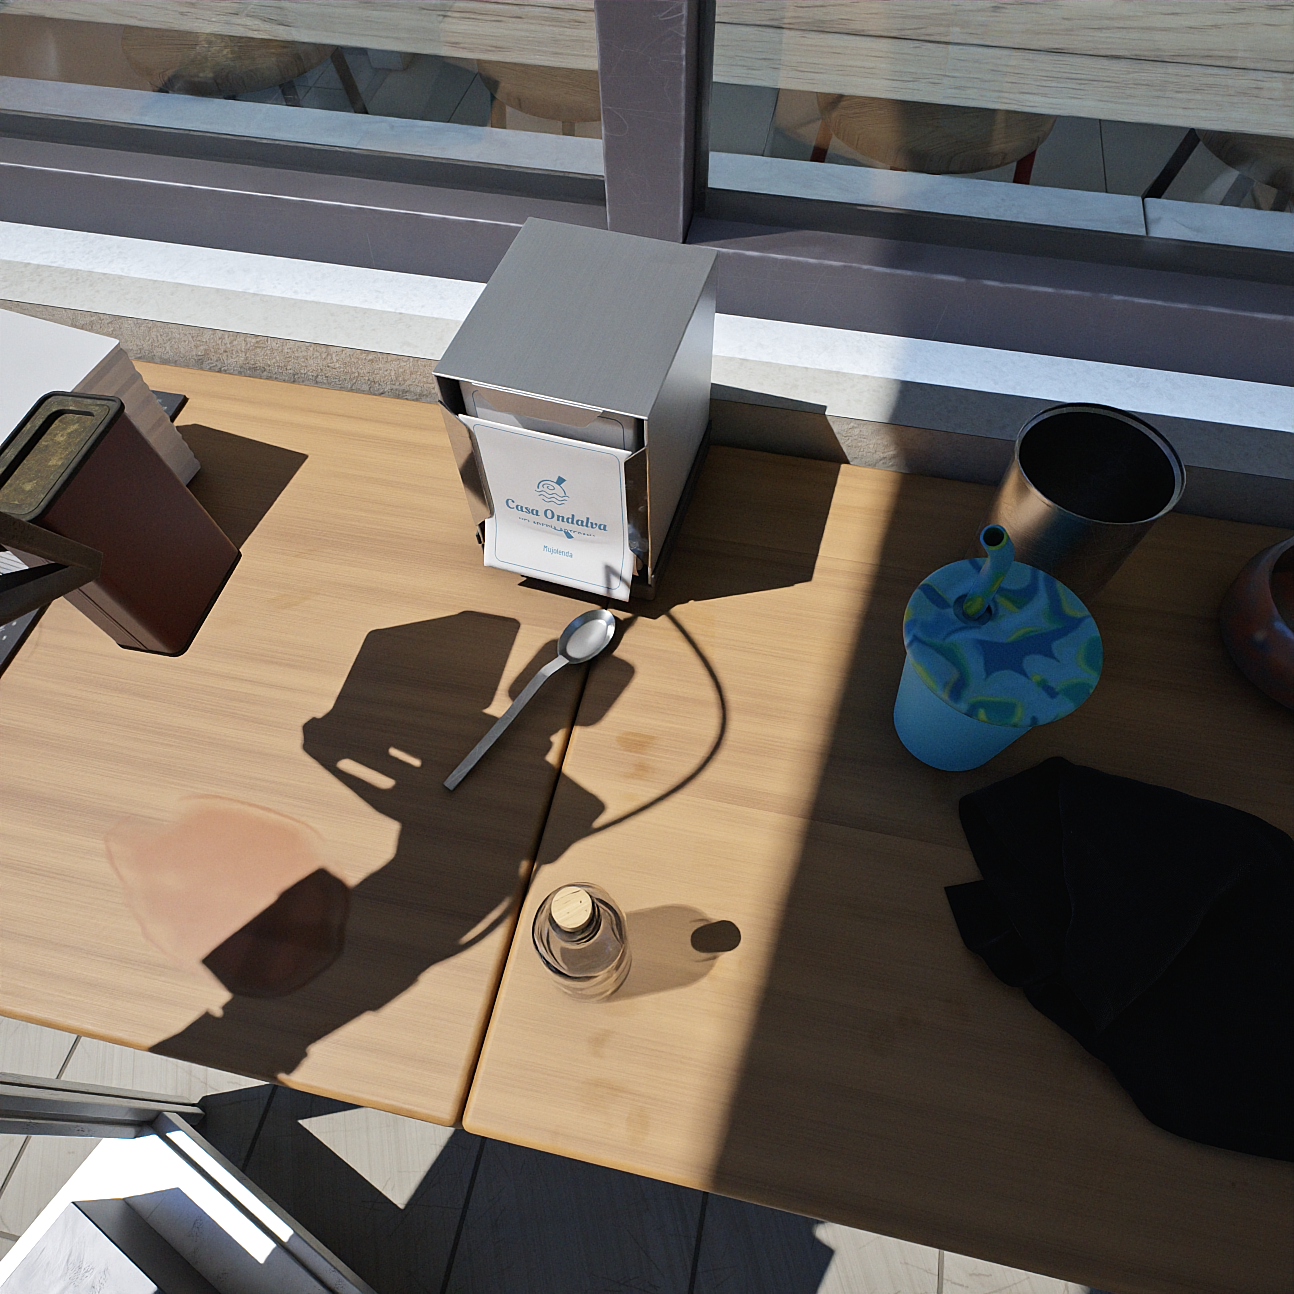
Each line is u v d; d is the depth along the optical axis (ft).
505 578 1.725
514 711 1.541
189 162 2.026
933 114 3.598
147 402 1.686
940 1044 1.283
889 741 1.534
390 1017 1.311
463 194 1.947
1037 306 1.792
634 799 1.484
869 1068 1.267
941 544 1.755
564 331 1.358
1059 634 1.290
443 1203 3.737
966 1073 1.262
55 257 2.109
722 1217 3.697
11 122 2.124
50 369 1.551
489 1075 1.269
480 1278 3.600
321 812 1.480
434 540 1.777
